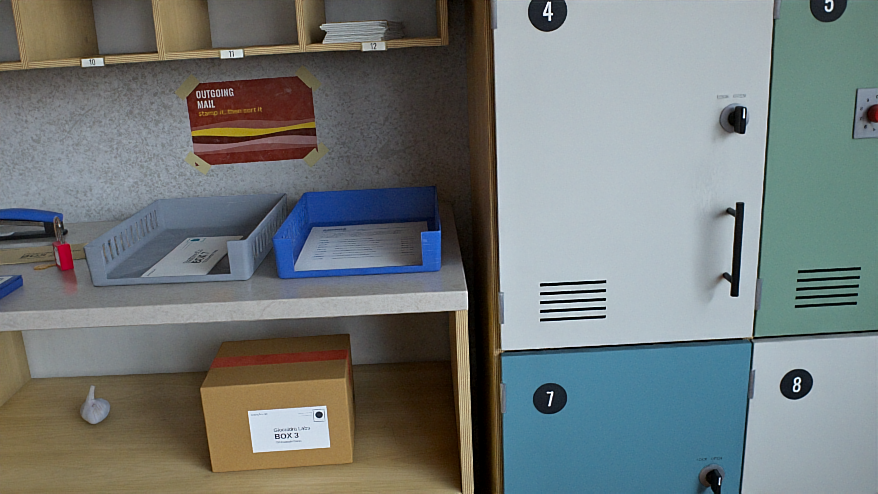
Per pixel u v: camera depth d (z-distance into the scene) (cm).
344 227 146.4
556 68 107.7
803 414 123.2
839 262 116.2
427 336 170.7
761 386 121.6
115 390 164.2
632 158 111.3
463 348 115.8
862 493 127.5
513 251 114.8
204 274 120.7
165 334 169.5
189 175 163.2
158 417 151.6
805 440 124.5
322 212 150.3
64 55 139.8
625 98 108.9
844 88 109.0
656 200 113.1
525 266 115.5
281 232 123.4
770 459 125.3
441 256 126.7
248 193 164.5
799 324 118.8
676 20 106.1
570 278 116.1
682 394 121.7
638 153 111.1
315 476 129.2
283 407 128.9
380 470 130.2
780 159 111.7
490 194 114.4
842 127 110.5
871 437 124.6
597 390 121.3
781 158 111.6
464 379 117.2
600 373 120.5
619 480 125.8
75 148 161.2
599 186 112.3
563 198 112.7
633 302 117.3
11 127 159.7
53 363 171.0
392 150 162.6
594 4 105.4
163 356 171.0
